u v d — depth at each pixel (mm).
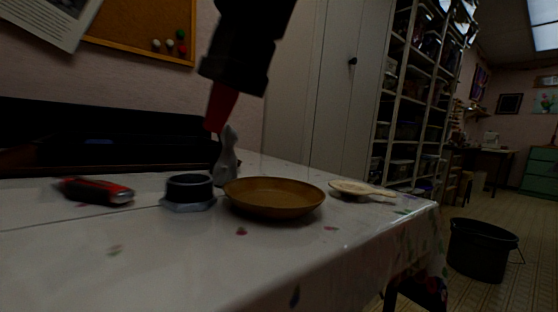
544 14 2746
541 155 3868
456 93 3439
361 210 346
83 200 294
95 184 293
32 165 410
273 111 1190
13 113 642
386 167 1615
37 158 463
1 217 240
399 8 1703
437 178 2650
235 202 277
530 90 4212
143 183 382
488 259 1414
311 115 1022
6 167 387
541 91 4110
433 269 453
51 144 389
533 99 4189
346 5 1039
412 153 2279
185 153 519
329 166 1182
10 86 682
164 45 887
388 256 313
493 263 1412
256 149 1277
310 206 271
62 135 556
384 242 297
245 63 229
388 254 312
